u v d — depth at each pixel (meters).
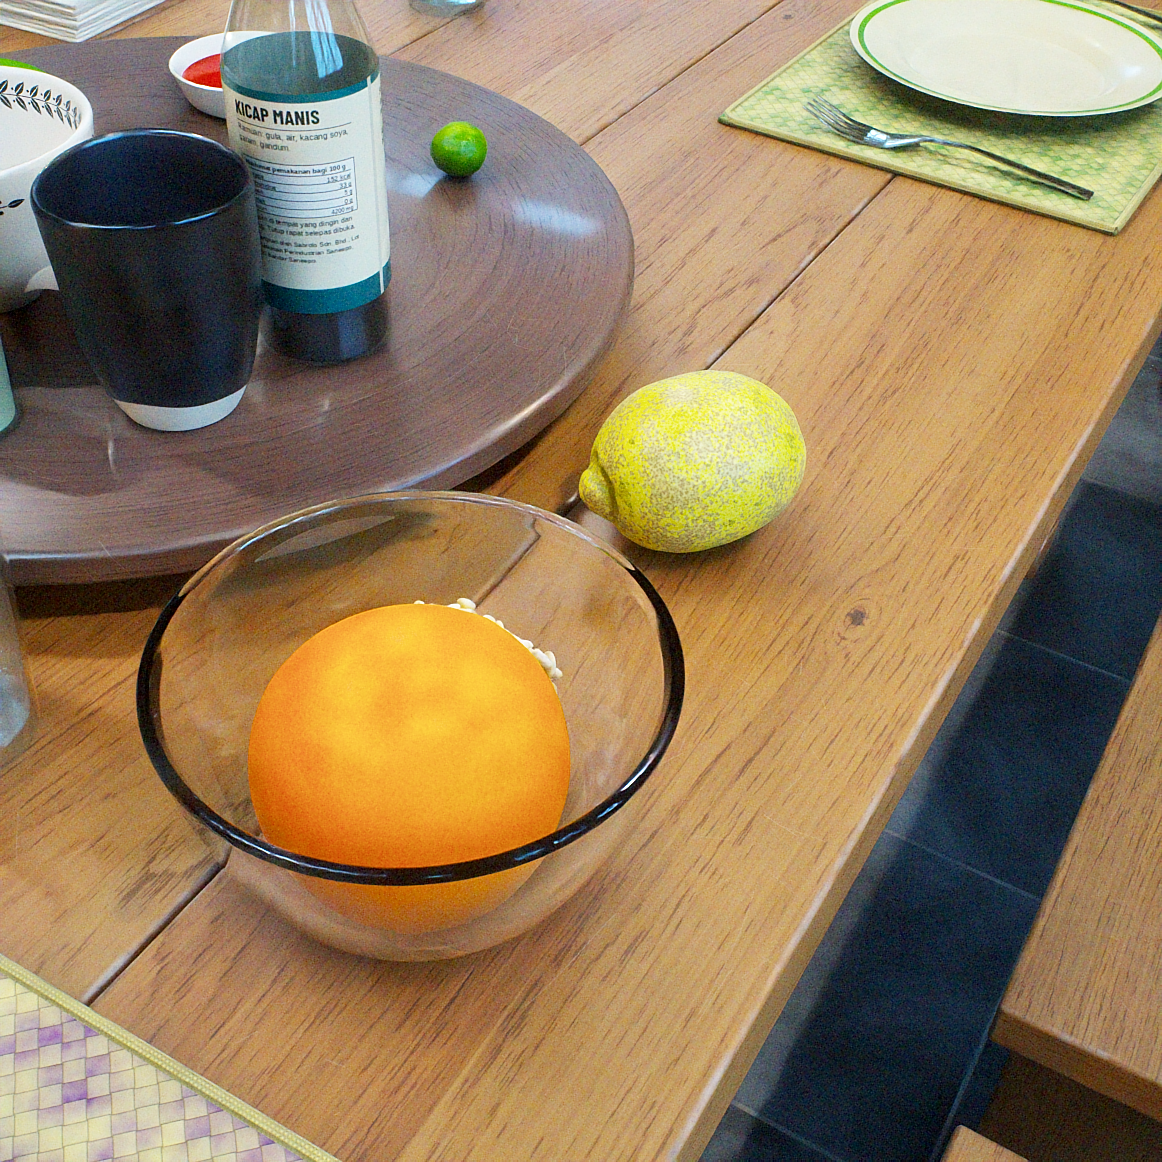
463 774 0.411
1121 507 1.870
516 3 1.085
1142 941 0.853
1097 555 1.797
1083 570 1.775
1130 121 0.955
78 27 0.999
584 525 0.635
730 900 0.490
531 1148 0.423
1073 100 0.974
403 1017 0.454
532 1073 0.441
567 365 0.652
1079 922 0.861
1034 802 1.500
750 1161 1.203
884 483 0.664
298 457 0.596
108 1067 0.434
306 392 0.630
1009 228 0.849
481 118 0.839
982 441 0.691
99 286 0.543
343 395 0.629
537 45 1.028
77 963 0.464
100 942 0.470
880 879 1.421
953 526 0.642
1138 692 1.005
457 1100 0.434
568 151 0.811
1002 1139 1.094
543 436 0.682
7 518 0.561
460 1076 0.439
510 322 0.677
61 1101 0.425
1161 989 0.829
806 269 0.807
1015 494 0.661
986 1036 1.297
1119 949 0.848
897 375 0.730
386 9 1.069
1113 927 0.859
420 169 0.789
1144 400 2.054
